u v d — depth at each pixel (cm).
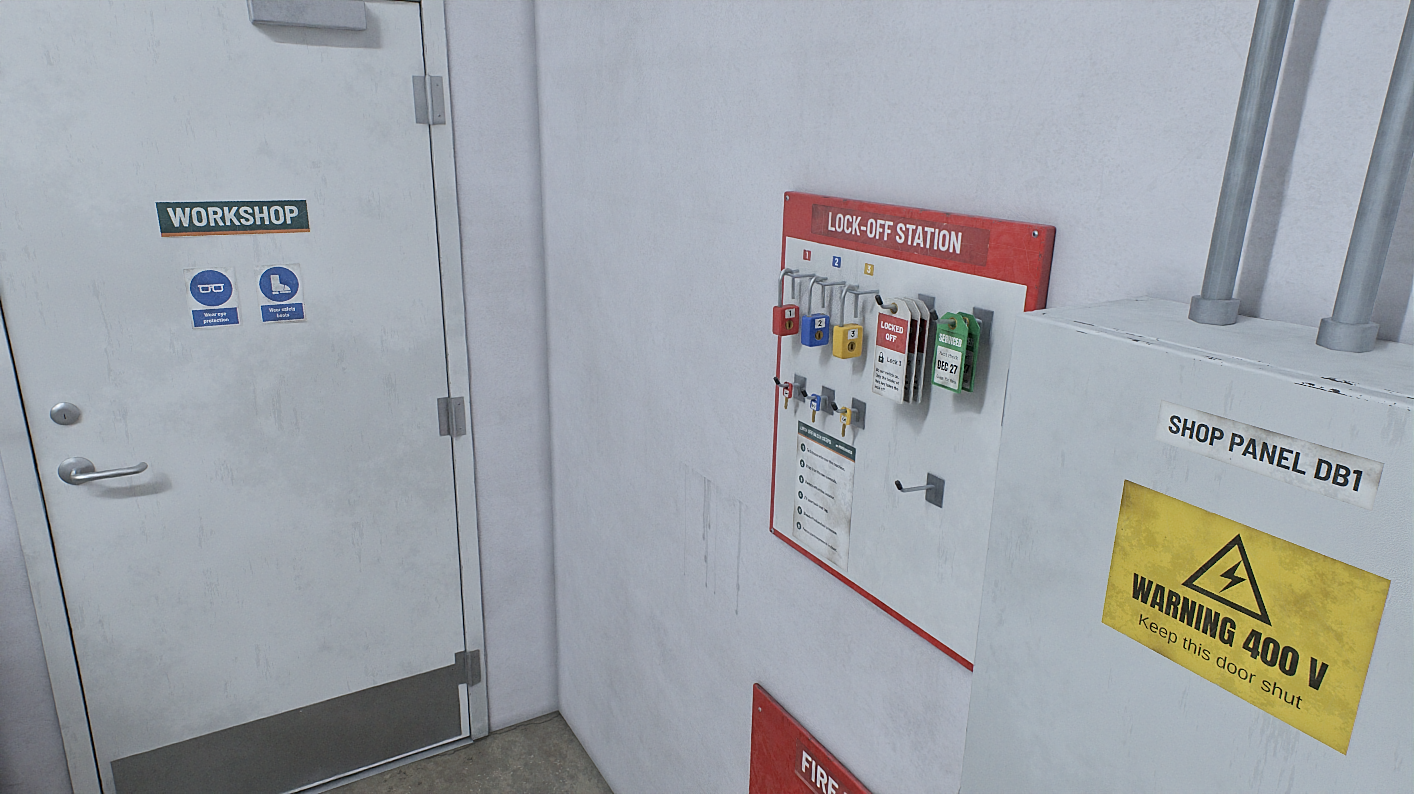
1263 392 68.5
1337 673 66.9
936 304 120.2
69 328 201.8
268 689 245.2
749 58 153.3
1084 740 87.3
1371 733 65.6
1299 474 67.1
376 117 220.8
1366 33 77.0
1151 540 78.1
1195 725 77.1
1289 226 83.8
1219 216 81.8
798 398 150.1
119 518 216.5
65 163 193.9
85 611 218.4
